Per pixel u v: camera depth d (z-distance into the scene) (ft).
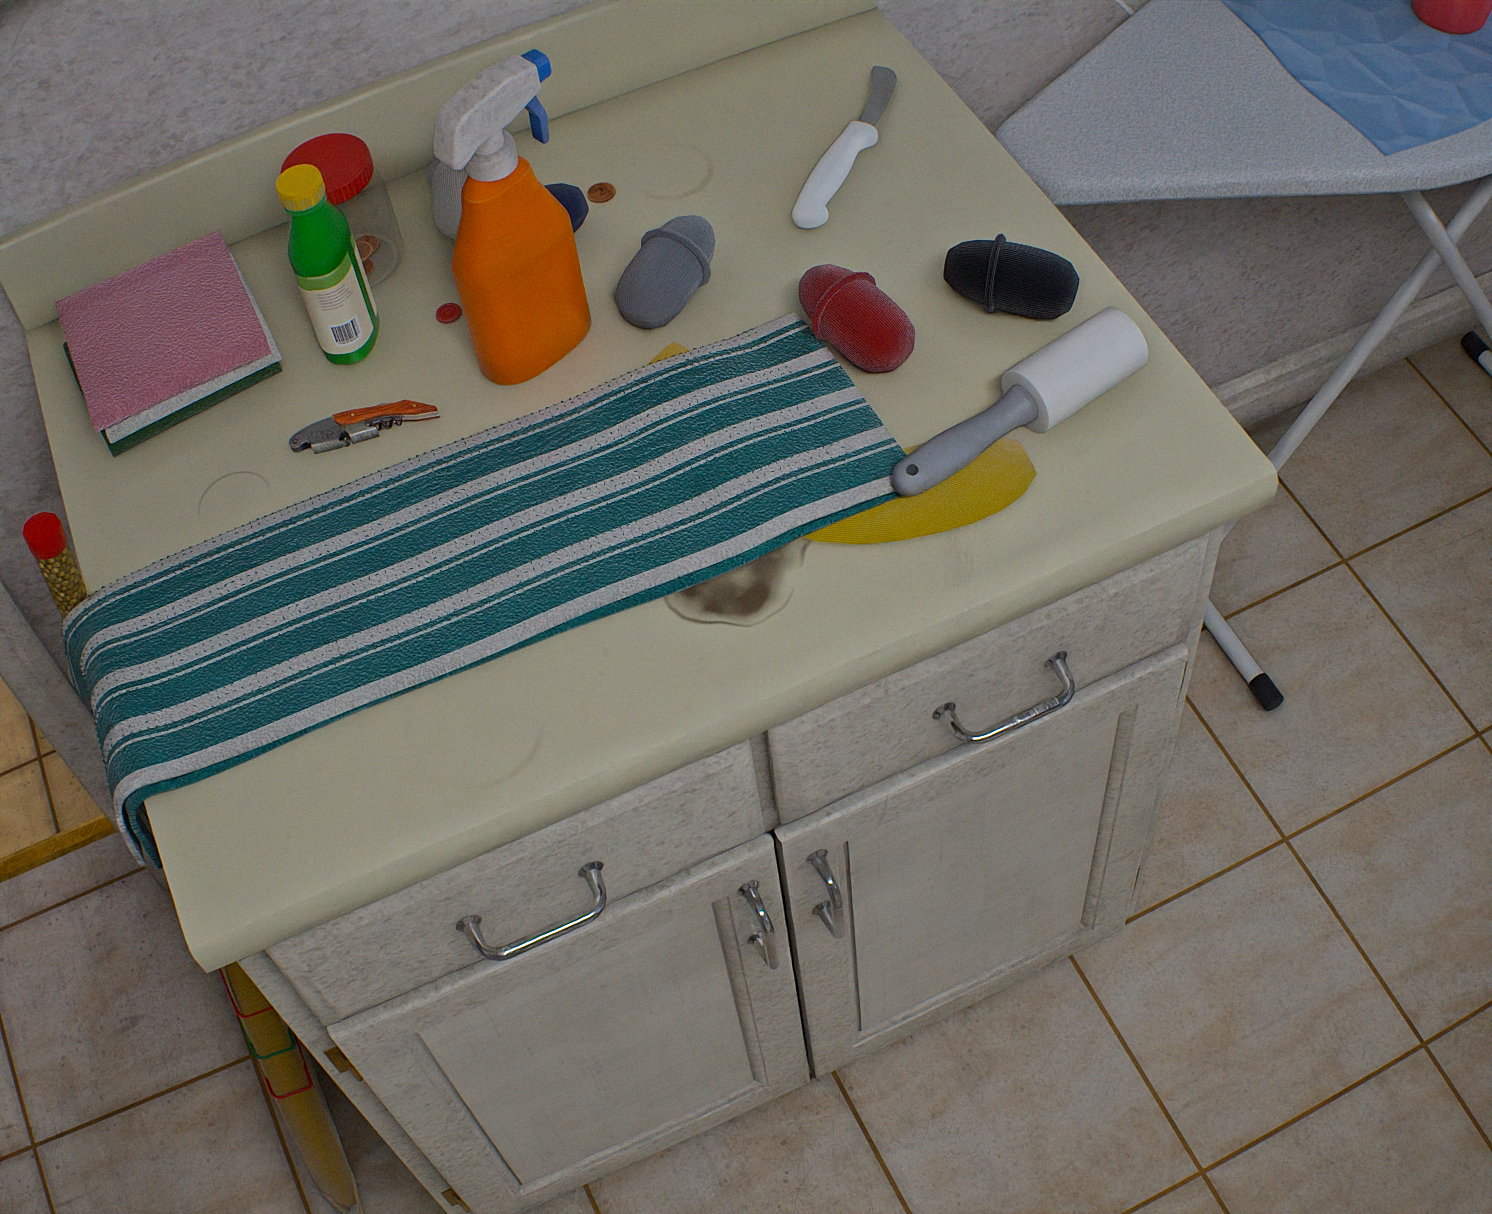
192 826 3.791
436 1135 4.981
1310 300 7.610
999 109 5.891
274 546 4.177
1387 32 5.258
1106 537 4.068
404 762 3.852
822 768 4.319
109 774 3.893
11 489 5.183
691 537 4.103
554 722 3.887
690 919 4.676
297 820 3.785
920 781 4.612
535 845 4.006
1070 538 4.075
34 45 4.122
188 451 4.414
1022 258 4.358
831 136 4.916
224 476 4.357
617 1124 5.572
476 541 4.146
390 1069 4.533
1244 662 7.268
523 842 3.989
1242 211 6.910
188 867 3.733
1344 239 7.371
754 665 3.937
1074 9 5.676
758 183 4.822
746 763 4.165
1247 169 4.915
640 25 4.909
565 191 4.614
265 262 4.793
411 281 4.700
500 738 3.872
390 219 4.850
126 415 4.313
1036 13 5.619
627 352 4.493
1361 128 4.995
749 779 4.229
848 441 4.215
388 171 4.903
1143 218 6.673
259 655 4.002
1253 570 7.619
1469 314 8.238
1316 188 4.933
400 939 4.049
